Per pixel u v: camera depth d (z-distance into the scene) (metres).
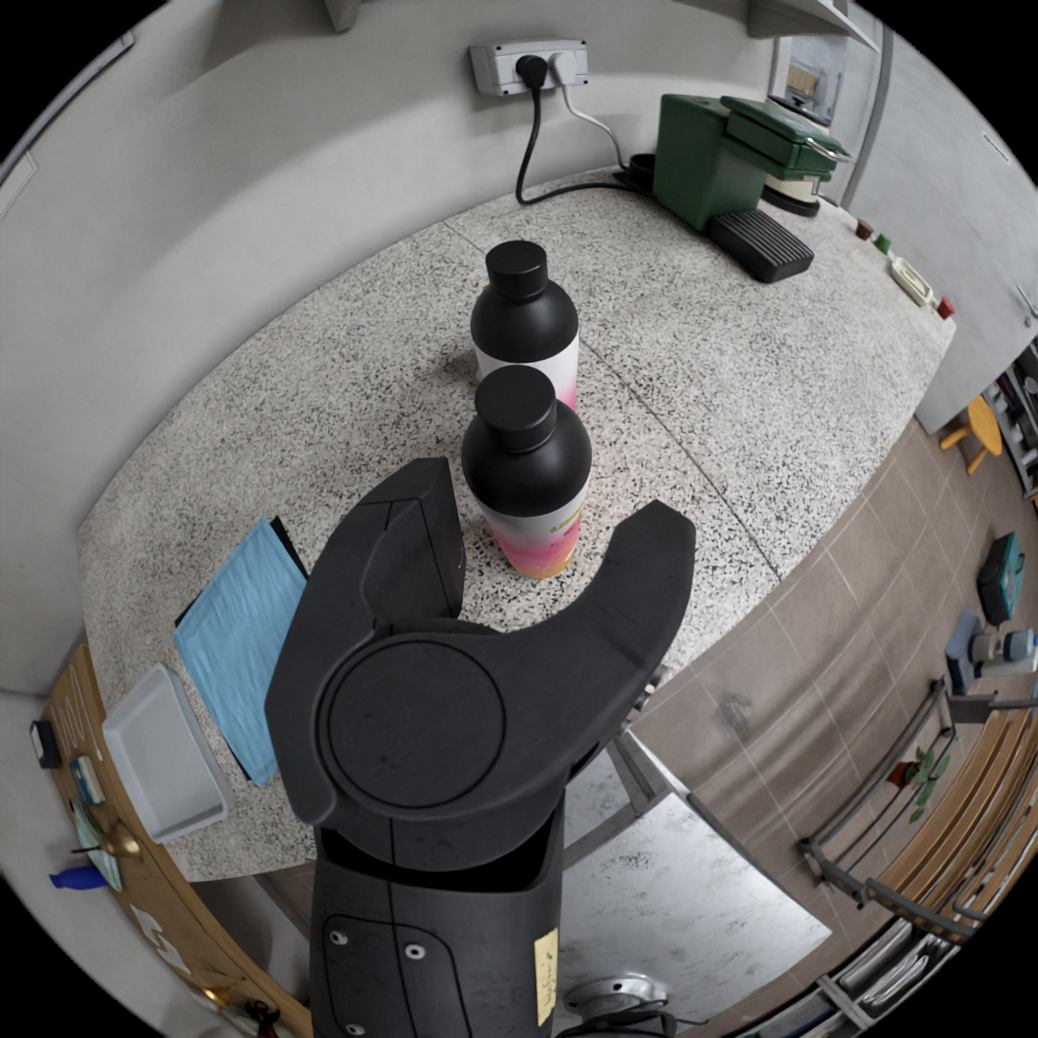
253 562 0.348
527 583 0.319
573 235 0.431
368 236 0.433
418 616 0.144
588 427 0.351
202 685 0.317
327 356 0.411
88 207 0.123
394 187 0.385
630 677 0.079
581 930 0.250
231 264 0.341
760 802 0.924
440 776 0.066
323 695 0.080
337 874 0.059
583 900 0.264
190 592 0.350
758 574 0.300
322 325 0.429
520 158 0.425
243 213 0.294
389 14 0.134
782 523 0.308
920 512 1.098
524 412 0.124
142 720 0.308
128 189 0.153
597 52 0.262
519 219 0.451
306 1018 0.196
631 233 0.426
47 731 0.385
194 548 0.364
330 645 0.087
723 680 1.069
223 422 0.408
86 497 0.398
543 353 0.176
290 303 0.450
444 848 0.065
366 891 0.054
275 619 0.329
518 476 0.145
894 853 0.654
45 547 0.360
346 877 0.057
